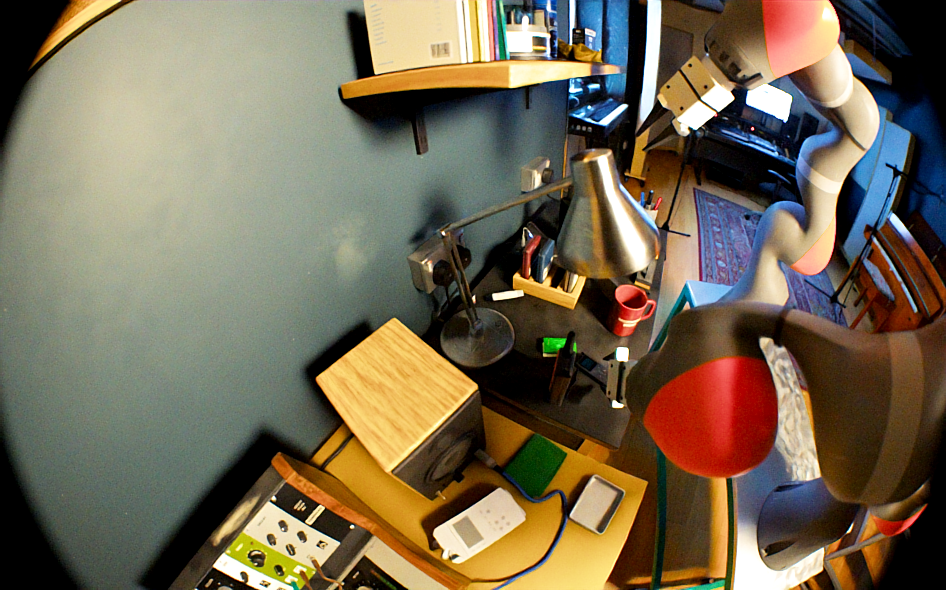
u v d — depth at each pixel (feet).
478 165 2.325
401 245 1.895
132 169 0.491
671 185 9.744
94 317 0.458
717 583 1.535
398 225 1.807
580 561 1.125
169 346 0.787
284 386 1.396
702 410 0.590
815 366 0.402
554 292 2.370
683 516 2.728
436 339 2.260
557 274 2.636
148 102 0.442
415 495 1.473
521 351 2.129
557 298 2.394
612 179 0.949
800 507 0.830
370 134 1.367
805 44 0.332
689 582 2.003
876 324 3.348
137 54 0.301
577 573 1.077
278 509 0.838
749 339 0.625
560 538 1.227
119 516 0.419
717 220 7.852
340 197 1.368
